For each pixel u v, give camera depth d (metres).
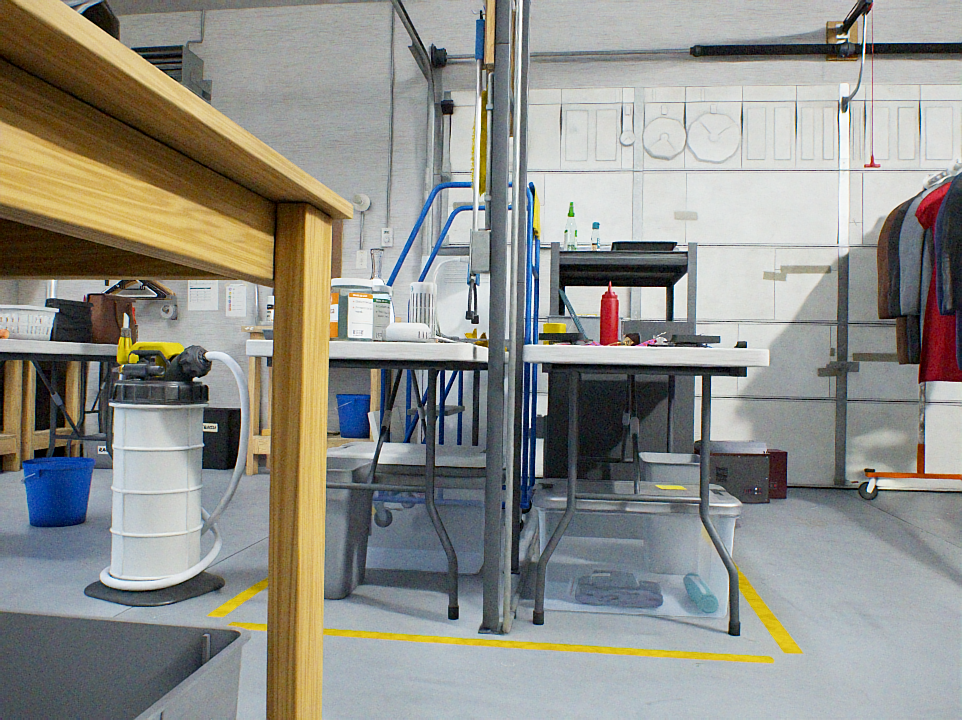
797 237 4.679
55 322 2.893
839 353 4.639
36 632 0.898
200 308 5.204
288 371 0.883
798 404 4.665
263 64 5.176
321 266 0.933
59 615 0.898
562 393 3.279
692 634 2.023
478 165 2.225
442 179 4.956
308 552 0.907
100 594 2.197
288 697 0.878
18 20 0.416
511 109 2.443
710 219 4.747
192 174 0.701
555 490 2.293
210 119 0.610
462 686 1.663
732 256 4.726
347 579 2.286
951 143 4.570
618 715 1.534
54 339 2.890
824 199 4.661
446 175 4.950
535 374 3.682
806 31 4.736
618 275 4.077
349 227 5.083
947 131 4.573
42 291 5.357
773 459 4.257
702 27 4.816
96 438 3.330
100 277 0.884
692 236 4.760
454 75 5.010
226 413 4.923
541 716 1.525
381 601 2.258
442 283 3.826
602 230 4.827
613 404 3.247
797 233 4.679
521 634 2.002
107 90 0.527
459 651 1.871
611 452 3.221
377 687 1.647
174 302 5.230
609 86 4.835
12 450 4.572
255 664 1.754
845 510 3.922
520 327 2.626
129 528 2.210
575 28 4.916
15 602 2.134
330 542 2.253
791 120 4.698
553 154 4.873
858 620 2.151
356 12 5.099
